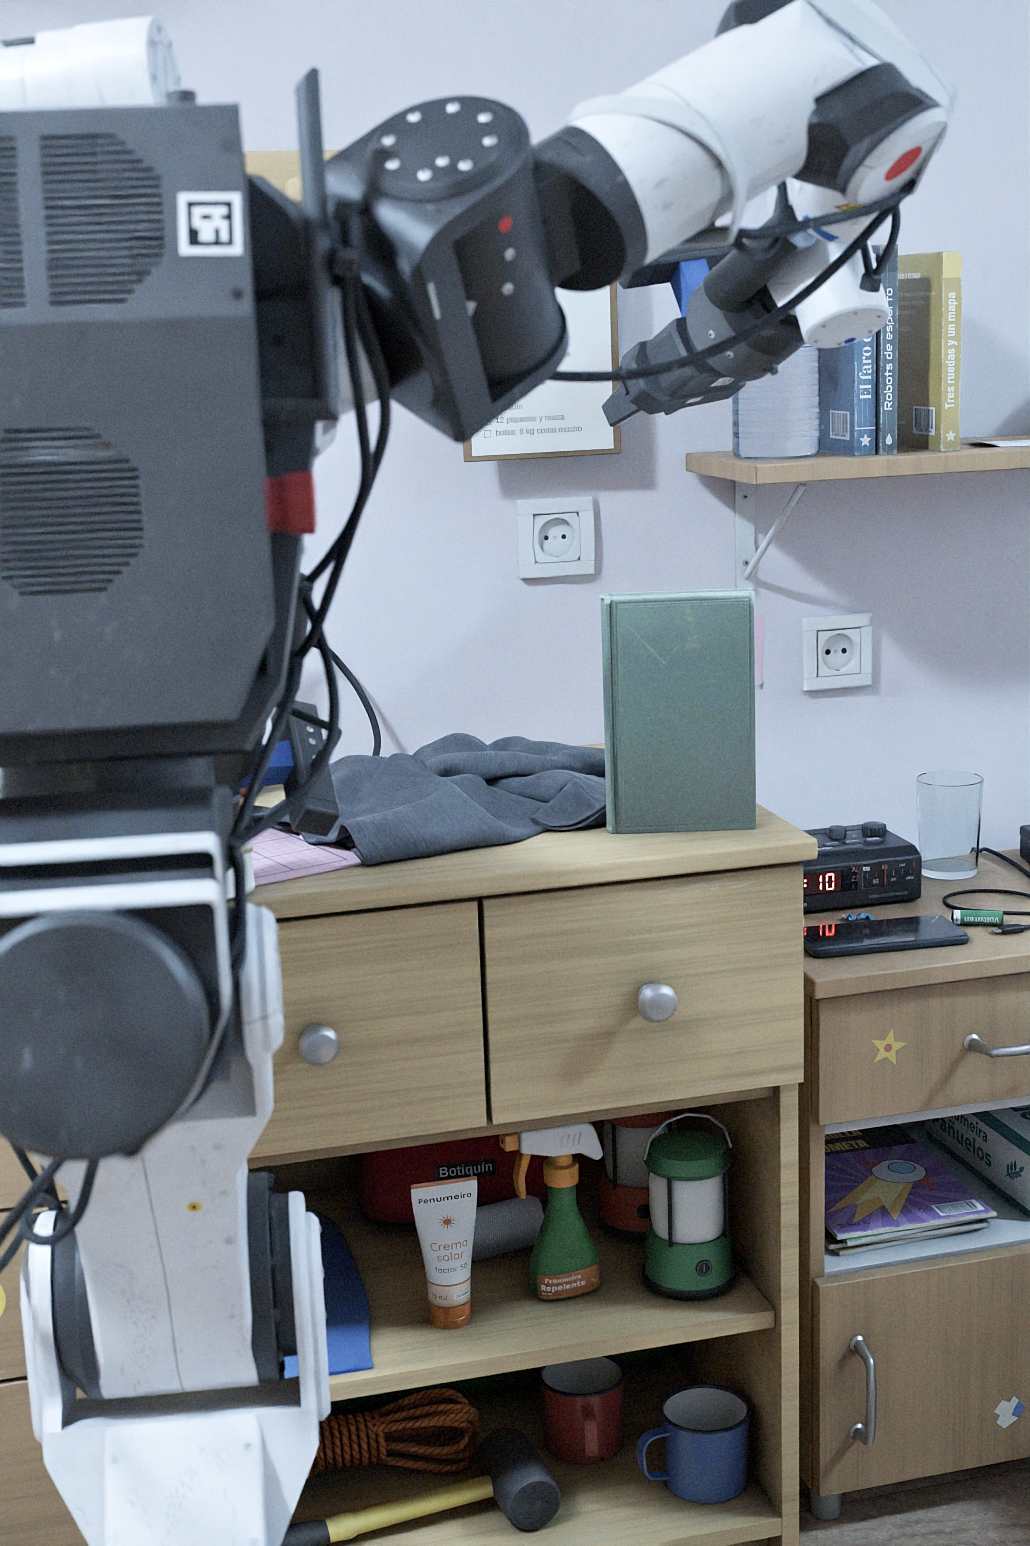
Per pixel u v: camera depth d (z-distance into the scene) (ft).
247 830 3.571
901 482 6.980
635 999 5.505
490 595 6.694
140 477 3.031
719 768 5.595
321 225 3.287
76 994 2.895
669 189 3.597
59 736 3.325
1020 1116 6.828
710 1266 6.004
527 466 6.631
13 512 3.023
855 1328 6.270
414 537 6.586
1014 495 7.100
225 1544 4.147
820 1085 6.049
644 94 3.629
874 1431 6.228
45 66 3.553
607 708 5.565
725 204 3.716
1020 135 6.815
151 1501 4.187
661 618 5.497
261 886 5.255
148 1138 2.918
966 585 7.128
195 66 6.099
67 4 5.969
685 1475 6.159
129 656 3.100
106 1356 4.198
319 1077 5.321
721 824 5.633
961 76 6.717
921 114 3.778
